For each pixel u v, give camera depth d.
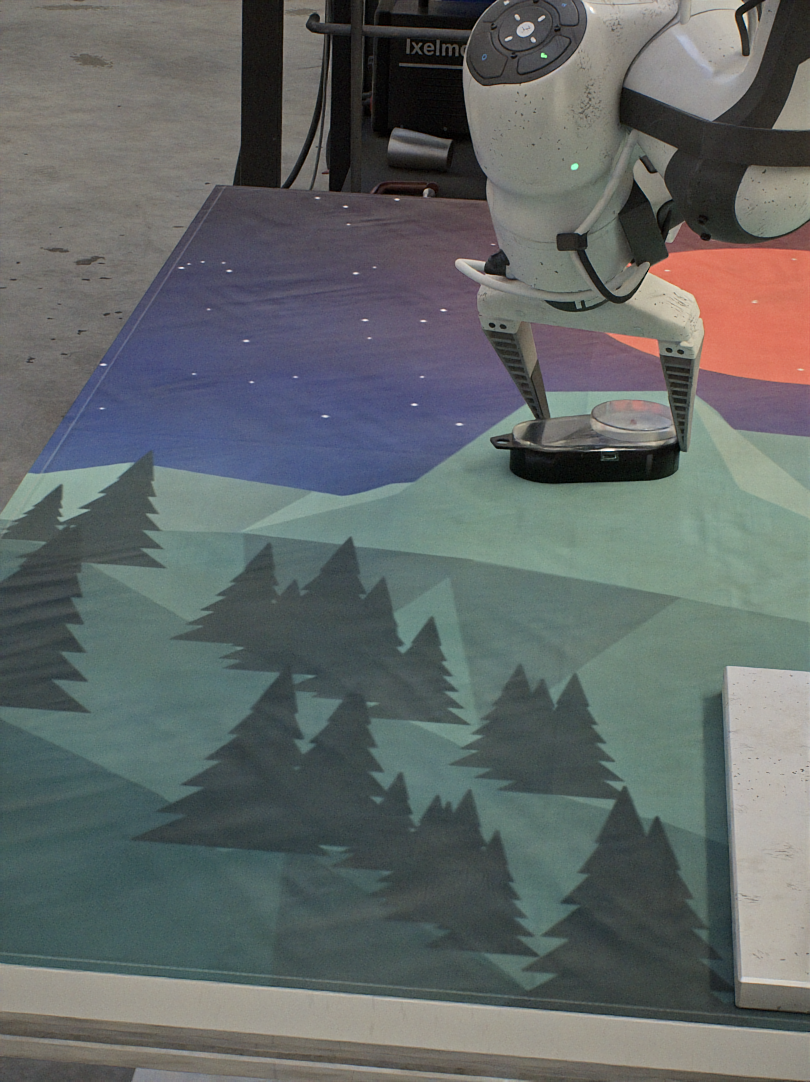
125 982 1.083
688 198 1.362
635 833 1.210
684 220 1.490
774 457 1.689
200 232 2.140
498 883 1.162
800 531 1.570
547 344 1.894
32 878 1.152
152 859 1.171
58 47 6.922
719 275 2.077
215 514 1.562
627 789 1.250
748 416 1.762
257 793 1.233
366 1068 1.101
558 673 1.370
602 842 1.200
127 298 4.846
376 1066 1.102
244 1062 1.105
